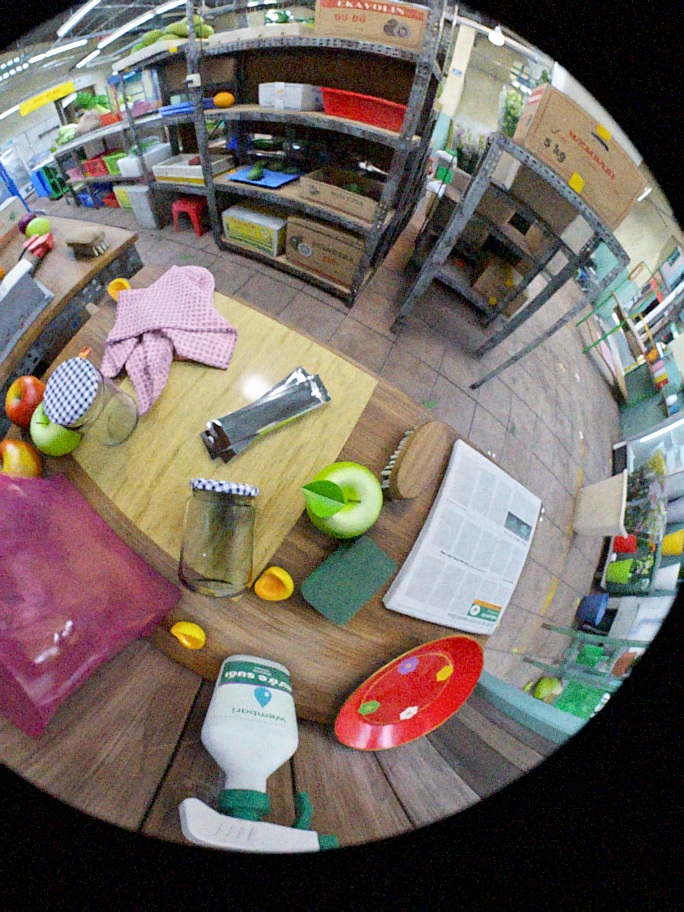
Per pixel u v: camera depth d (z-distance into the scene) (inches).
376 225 31.85
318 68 15.66
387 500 10.96
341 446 11.83
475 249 48.57
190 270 14.77
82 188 75.64
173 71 19.80
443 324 51.46
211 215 50.36
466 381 46.32
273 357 13.41
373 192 33.11
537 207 16.56
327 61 13.68
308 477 11.33
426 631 8.32
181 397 12.60
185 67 18.81
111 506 10.64
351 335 49.23
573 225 15.42
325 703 6.95
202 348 12.95
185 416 12.26
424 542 9.74
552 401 45.27
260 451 11.73
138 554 9.91
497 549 9.20
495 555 9.09
